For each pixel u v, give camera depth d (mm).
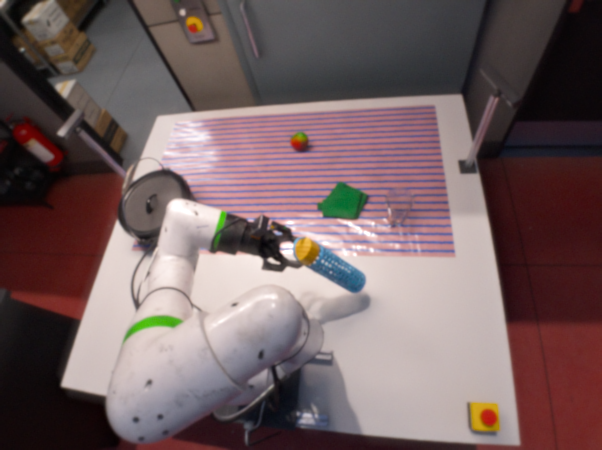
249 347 405
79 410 1433
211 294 1178
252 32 1412
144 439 389
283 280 1152
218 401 405
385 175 1270
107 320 1207
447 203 1167
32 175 2519
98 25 4049
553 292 1616
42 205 2642
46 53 3614
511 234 1800
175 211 769
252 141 1483
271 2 1285
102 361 1134
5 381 1105
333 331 1040
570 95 1637
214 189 1397
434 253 1093
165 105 2919
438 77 1517
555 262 1681
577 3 1220
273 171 1381
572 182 1867
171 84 3054
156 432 390
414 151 1297
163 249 782
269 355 414
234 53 1579
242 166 1427
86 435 1460
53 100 2010
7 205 2743
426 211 1168
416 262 1092
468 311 989
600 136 1852
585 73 1506
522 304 1622
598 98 1620
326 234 1202
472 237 1093
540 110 1758
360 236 1173
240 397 758
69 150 2419
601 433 1294
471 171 1196
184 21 1412
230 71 1677
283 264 839
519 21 1273
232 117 1585
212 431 1624
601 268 1615
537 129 1885
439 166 1243
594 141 1896
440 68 1472
